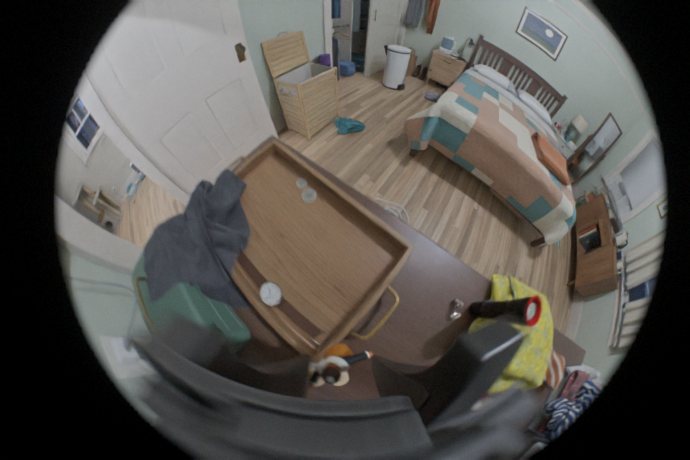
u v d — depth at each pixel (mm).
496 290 203
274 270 219
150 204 1068
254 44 747
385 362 71
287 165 302
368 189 1295
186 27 230
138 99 248
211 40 418
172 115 513
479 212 1262
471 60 1684
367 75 2187
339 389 148
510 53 1202
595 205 766
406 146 1528
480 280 229
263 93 1133
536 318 96
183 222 203
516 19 706
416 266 240
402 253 235
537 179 785
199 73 507
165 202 1108
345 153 1443
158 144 514
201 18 258
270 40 807
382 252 242
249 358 154
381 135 1574
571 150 1134
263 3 513
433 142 1207
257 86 907
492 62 1494
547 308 137
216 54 510
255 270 214
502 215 1262
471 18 1150
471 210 1266
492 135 875
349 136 1543
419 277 232
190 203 200
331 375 66
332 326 191
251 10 503
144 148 428
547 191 759
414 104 1901
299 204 268
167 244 140
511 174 921
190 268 149
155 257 124
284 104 1275
